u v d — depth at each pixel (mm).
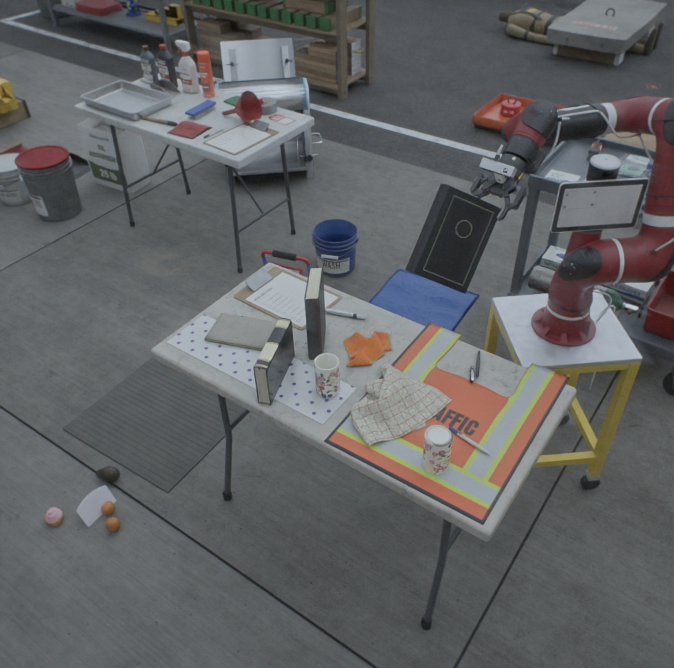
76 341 3313
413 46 6580
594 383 3046
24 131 5190
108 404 2978
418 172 4608
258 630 2208
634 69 6009
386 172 4616
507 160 1748
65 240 4010
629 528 2480
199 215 4212
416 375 2043
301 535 2471
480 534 1650
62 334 3354
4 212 4266
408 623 2219
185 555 2417
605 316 2309
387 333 2183
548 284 3090
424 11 7457
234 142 3298
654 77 5855
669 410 2918
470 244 1750
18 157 4015
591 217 1964
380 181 4520
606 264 1944
